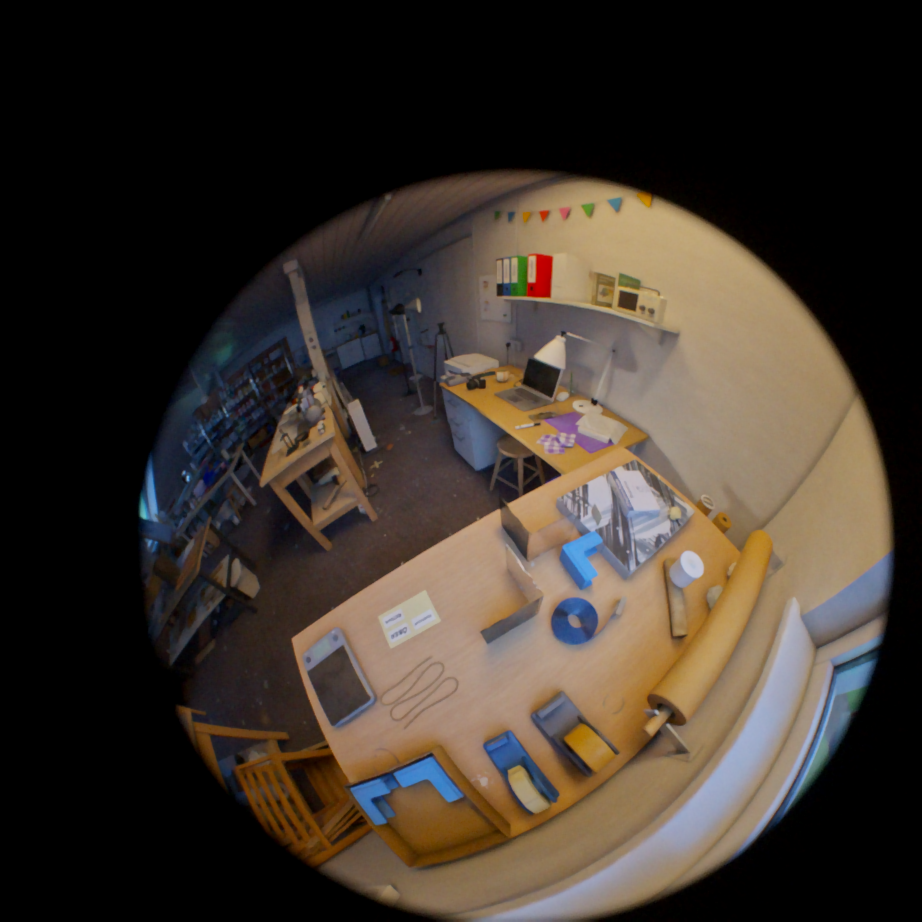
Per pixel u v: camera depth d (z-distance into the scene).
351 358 4.658
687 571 0.510
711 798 0.131
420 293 2.107
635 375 1.096
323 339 3.855
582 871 0.107
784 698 0.182
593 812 0.281
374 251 1.058
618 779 0.353
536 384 1.432
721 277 0.301
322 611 1.436
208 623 1.150
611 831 0.195
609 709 0.466
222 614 1.176
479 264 1.190
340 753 0.370
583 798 0.355
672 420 1.083
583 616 0.572
